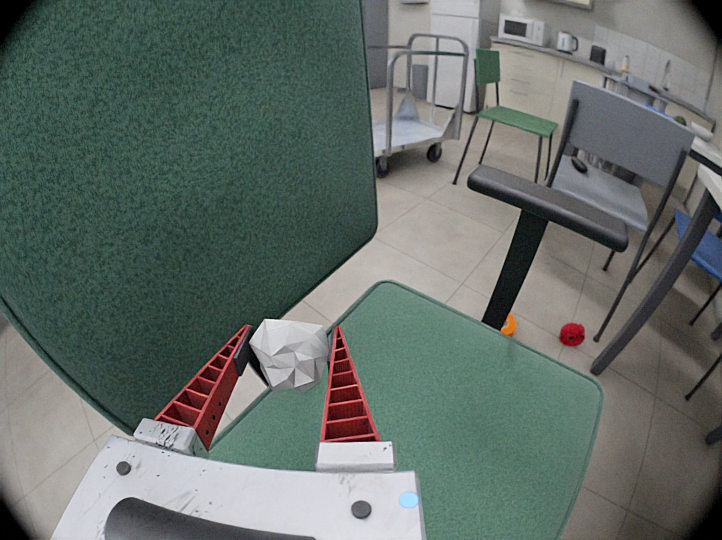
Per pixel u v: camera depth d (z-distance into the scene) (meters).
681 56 1.414
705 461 0.481
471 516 0.263
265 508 0.073
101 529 0.051
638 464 0.577
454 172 1.898
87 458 0.608
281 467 0.307
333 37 0.258
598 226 0.304
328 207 0.346
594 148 0.683
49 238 0.130
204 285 0.255
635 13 1.520
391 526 0.069
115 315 0.184
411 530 0.067
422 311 0.487
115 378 0.196
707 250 0.630
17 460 0.500
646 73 1.824
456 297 1.124
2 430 0.553
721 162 0.569
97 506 0.058
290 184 0.293
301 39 0.235
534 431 0.324
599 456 0.635
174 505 0.068
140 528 0.050
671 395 0.713
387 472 0.088
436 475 0.300
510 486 0.282
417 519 0.070
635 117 0.539
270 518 0.070
